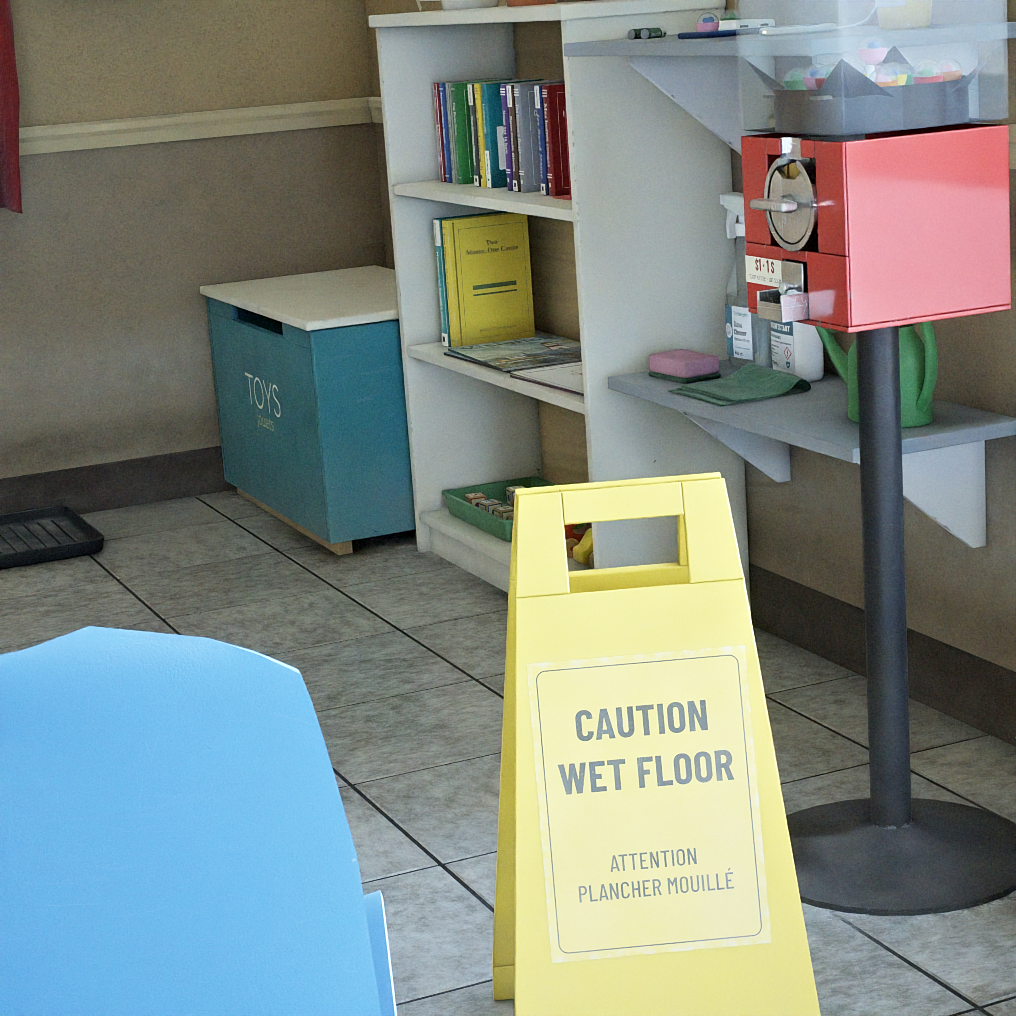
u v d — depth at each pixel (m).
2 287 4.493
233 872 1.021
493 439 4.135
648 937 1.949
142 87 4.534
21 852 0.992
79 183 4.518
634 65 3.099
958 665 2.994
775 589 3.433
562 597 1.957
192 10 4.546
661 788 1.955
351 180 4.760
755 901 1.955
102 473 4.650
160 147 4.573
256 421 4.440
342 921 1.055
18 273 4.501
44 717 0.961
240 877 1.024
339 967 1.064
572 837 1.949
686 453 3.411
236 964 1.042
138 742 0.977
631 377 3.263
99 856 1.000
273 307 4.225
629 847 1.951
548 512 1.960
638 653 1.959
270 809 1.013
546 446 4.153
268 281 4.633
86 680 0.956
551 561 1.958
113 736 0.972
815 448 2.756
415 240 3.994
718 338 3.396
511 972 2.252
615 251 3.294
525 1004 1.941
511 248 3.947
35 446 4.583
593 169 3.253
